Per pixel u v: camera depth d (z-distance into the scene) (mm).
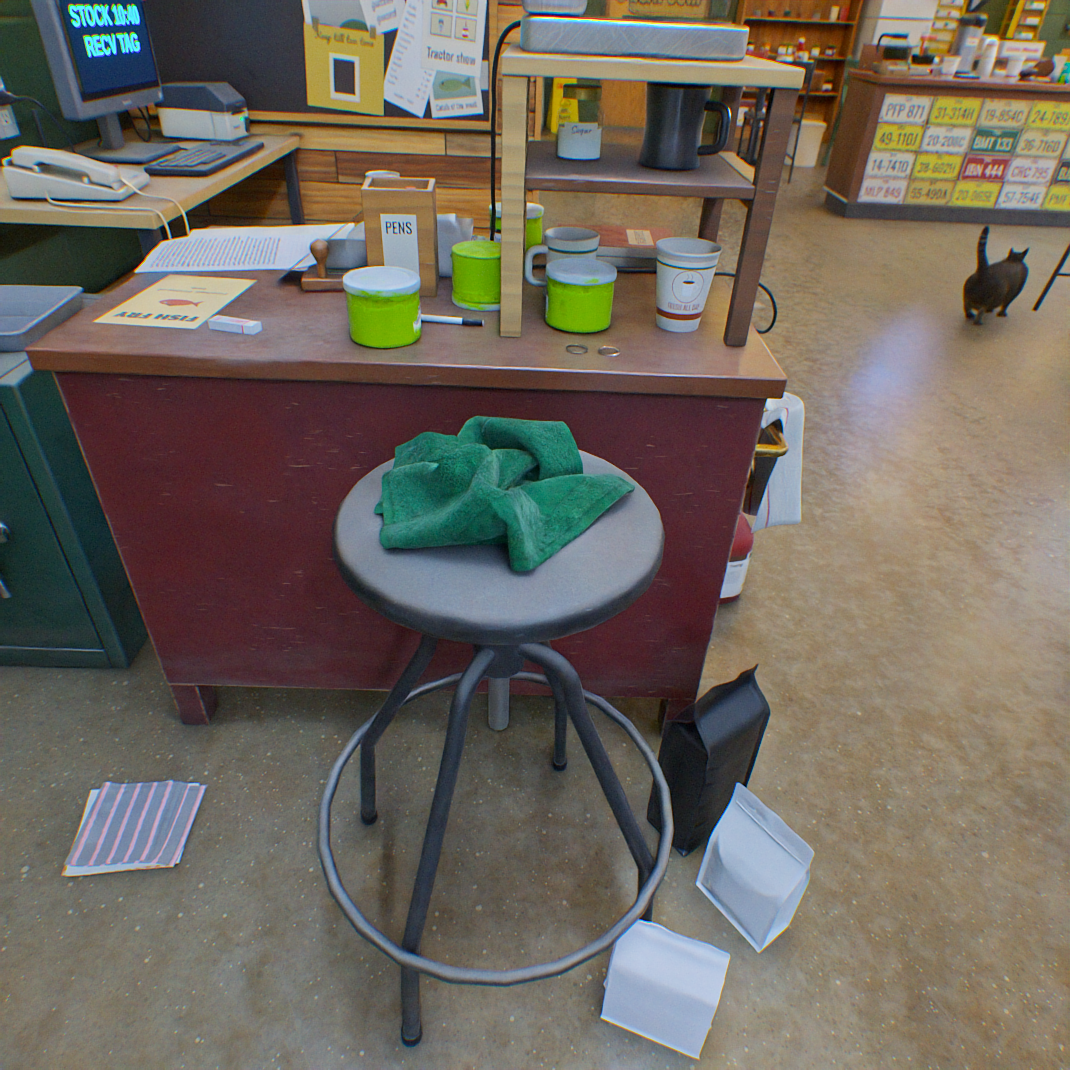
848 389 2688
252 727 1346
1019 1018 1002
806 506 2031
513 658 821
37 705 1367
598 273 995
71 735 1315
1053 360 3007
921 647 1590
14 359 1168
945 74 4573
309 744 1320
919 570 1814
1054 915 1120
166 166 1672
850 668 1530
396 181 1104
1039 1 7215
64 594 1337
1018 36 7346
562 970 830
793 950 1063
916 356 2982
